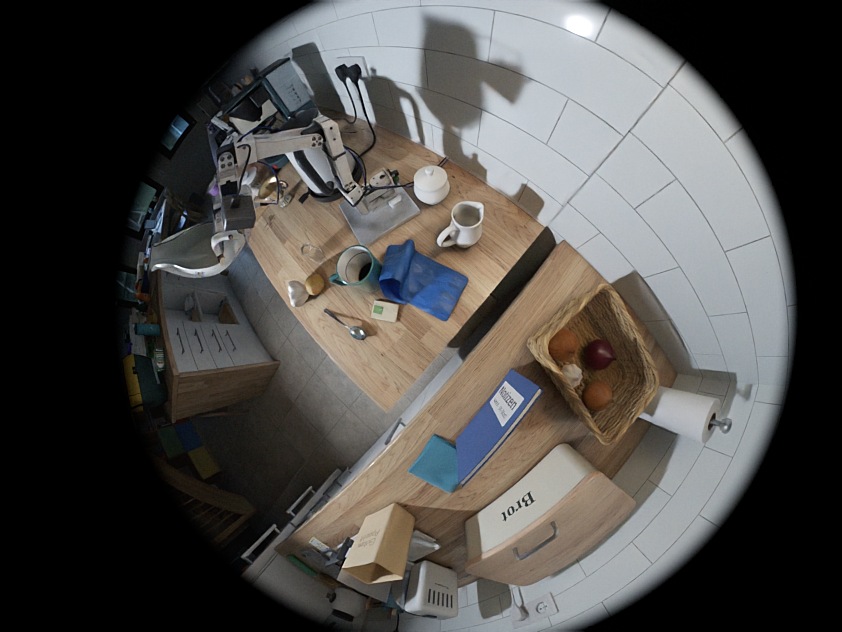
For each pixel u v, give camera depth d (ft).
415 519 1.219
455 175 1.519
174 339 1.567
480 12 0.280
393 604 0.758
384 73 0.897
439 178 1.251
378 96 1.186
